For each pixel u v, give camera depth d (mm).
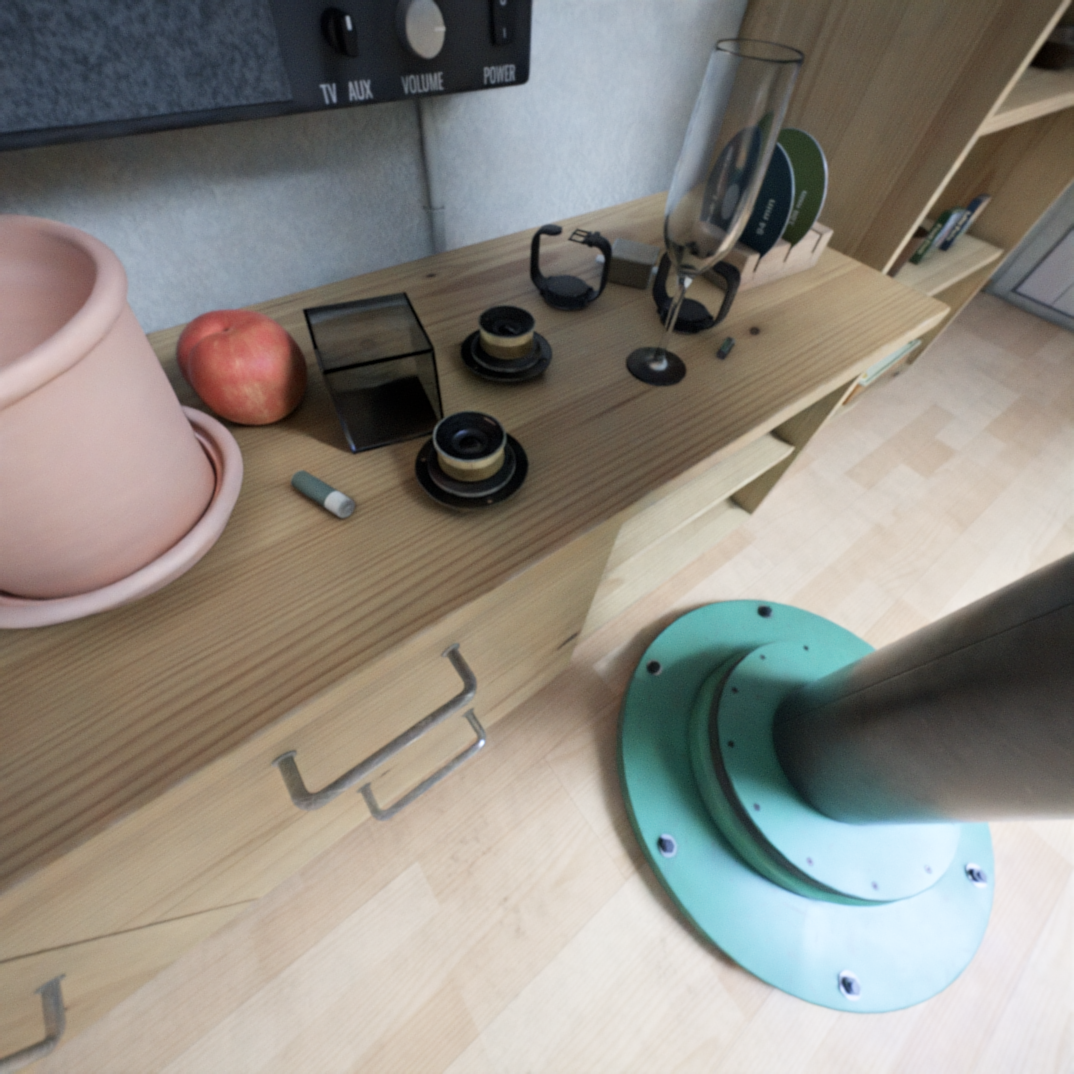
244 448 354
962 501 1074
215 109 317
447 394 403
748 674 668
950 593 930
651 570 819
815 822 567
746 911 588
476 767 705
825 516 1025
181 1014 541
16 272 248
